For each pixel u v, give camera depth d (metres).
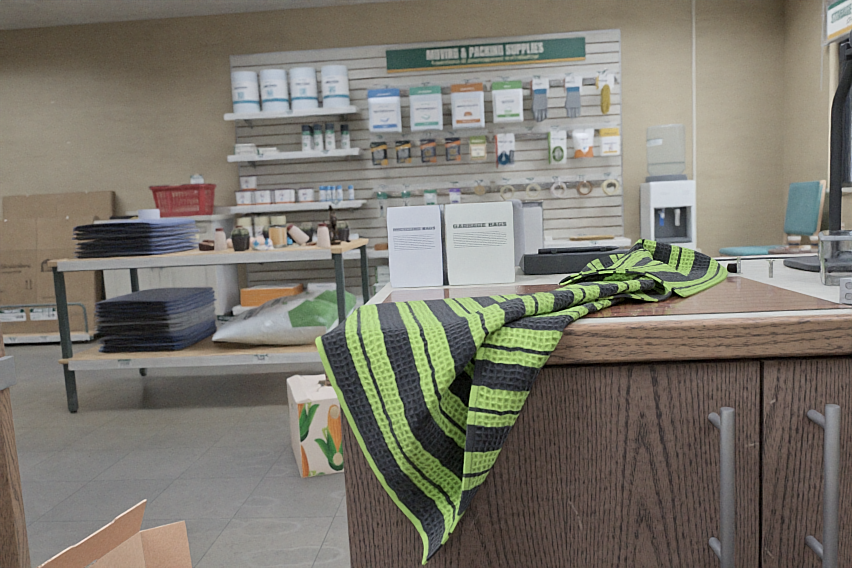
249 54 5.255
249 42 5.266
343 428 0.690
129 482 2.313
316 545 1.810
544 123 5.168
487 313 0.666
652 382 0.664
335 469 2.300
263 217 5.164
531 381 0.646
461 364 0.638
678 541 0.680
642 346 0.654
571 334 0.658
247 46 5.271
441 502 0.686
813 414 0.646
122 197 5.476
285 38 5.244
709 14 5.017
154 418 3.043
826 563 0.631
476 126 5.022
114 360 3.124
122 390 3.577
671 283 0.813
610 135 4.972
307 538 1.852
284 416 2.974
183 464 2.456
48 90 5.416
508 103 4.975
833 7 4.056
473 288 0.979
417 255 1.031
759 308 0.696
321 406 2.266
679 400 0.664
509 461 0.683
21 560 1.421
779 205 5.140
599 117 5.136
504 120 4.996
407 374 0.650
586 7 5.069
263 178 5.362
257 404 3.184
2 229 5.177
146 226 3.120
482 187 5.073
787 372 0.654
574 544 0.688
